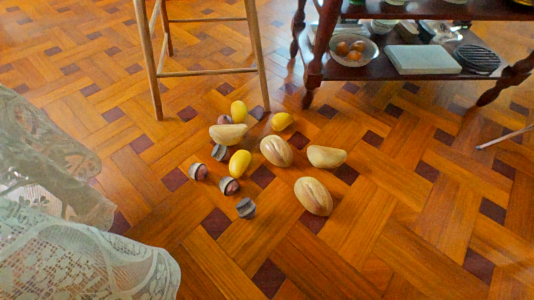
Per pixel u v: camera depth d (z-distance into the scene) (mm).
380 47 1025
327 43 766
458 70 918
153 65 796
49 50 1236
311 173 844
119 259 279
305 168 856
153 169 829
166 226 713
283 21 1524
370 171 858
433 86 1173
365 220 747
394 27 1133
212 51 1287
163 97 1053
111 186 785
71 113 974
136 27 1410
